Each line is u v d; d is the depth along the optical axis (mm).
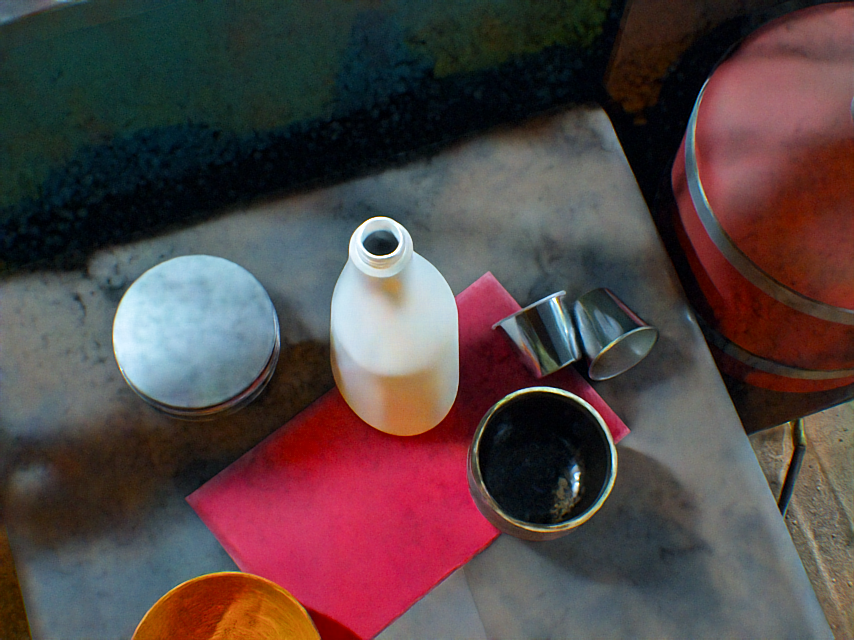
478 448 801
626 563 864
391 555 860
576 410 824
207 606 824
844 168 914
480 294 922
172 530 864
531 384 900
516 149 964
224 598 823
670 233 1054
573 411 831
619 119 1115
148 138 976
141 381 861
